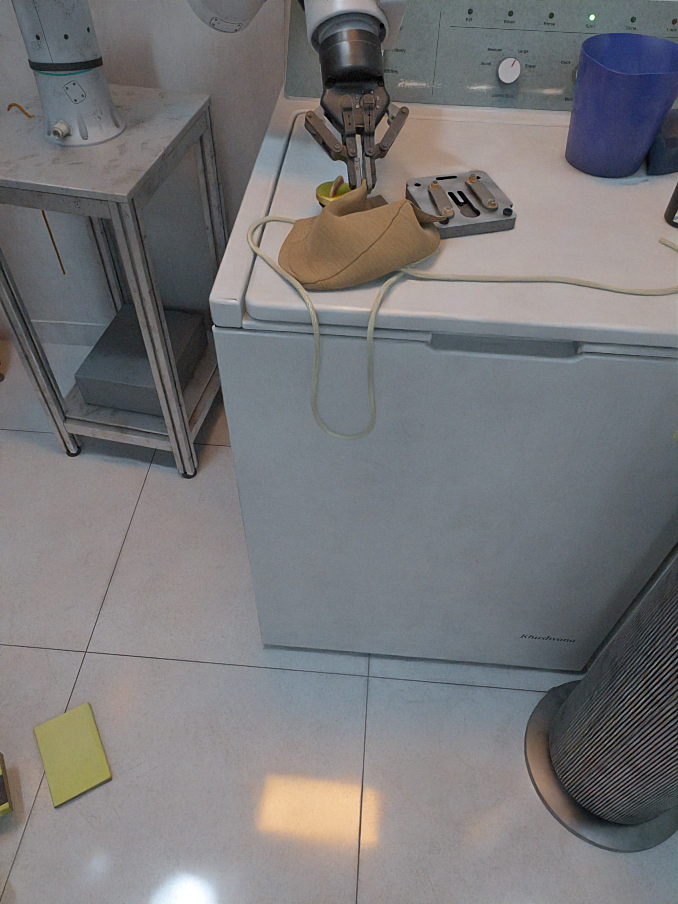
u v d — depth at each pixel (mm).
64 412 1687
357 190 780
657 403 806
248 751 1310
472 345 781
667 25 1010
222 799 1253
